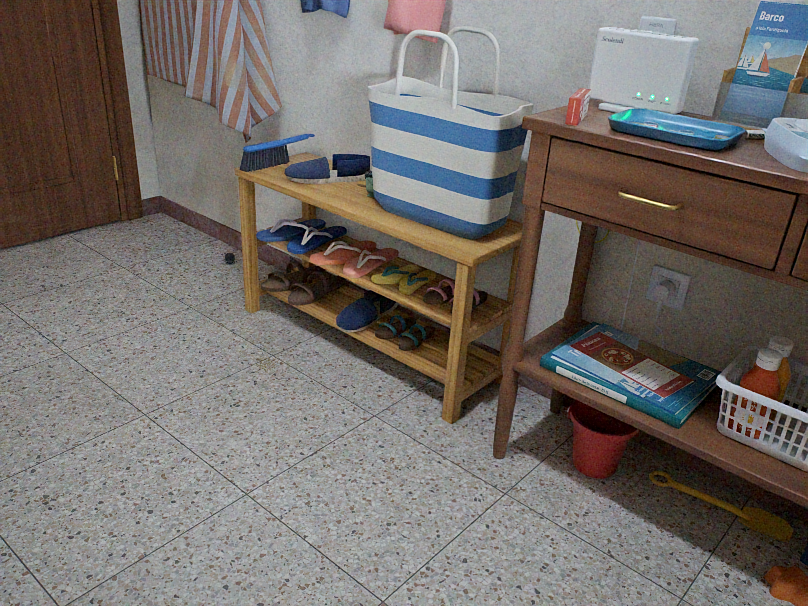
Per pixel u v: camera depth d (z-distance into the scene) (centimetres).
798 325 145.6
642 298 166.4
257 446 168.8
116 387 186.7
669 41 132.0
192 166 274.1
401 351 193.5
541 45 163.3
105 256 257.3
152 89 275.5
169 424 174.3
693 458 169.6
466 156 157.9
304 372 197.8
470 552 143.6
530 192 139.3
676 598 136.6
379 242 218.9
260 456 165.7
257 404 183.5
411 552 142.7
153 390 186.4
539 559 143.0
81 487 153.8
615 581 139.3
